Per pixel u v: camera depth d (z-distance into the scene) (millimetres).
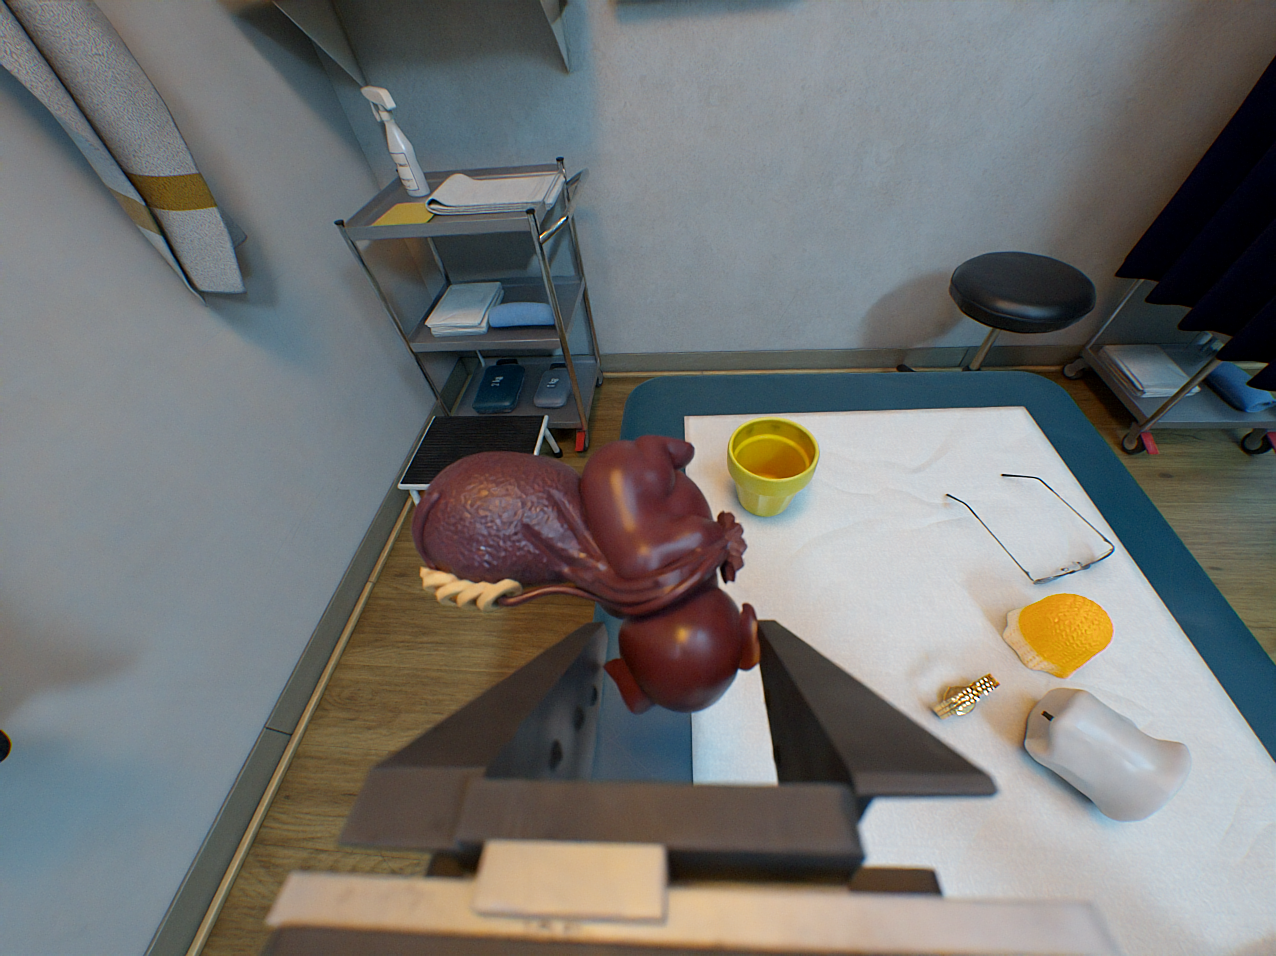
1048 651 425
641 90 1198
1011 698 430
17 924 658
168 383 853
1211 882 342
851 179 1323
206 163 915
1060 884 348
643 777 416
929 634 473
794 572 528
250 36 1002
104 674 761
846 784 67
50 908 694
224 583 959
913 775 63
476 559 148
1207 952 320
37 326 679
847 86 1163
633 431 701
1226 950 320
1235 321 1132
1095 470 591
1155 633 458
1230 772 383
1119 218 1351
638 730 441
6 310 647
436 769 69
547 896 53
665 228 1465
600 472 155
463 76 1199
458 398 1883
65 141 707
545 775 94
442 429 1484
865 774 64
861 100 1183
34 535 678
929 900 53
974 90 1151
